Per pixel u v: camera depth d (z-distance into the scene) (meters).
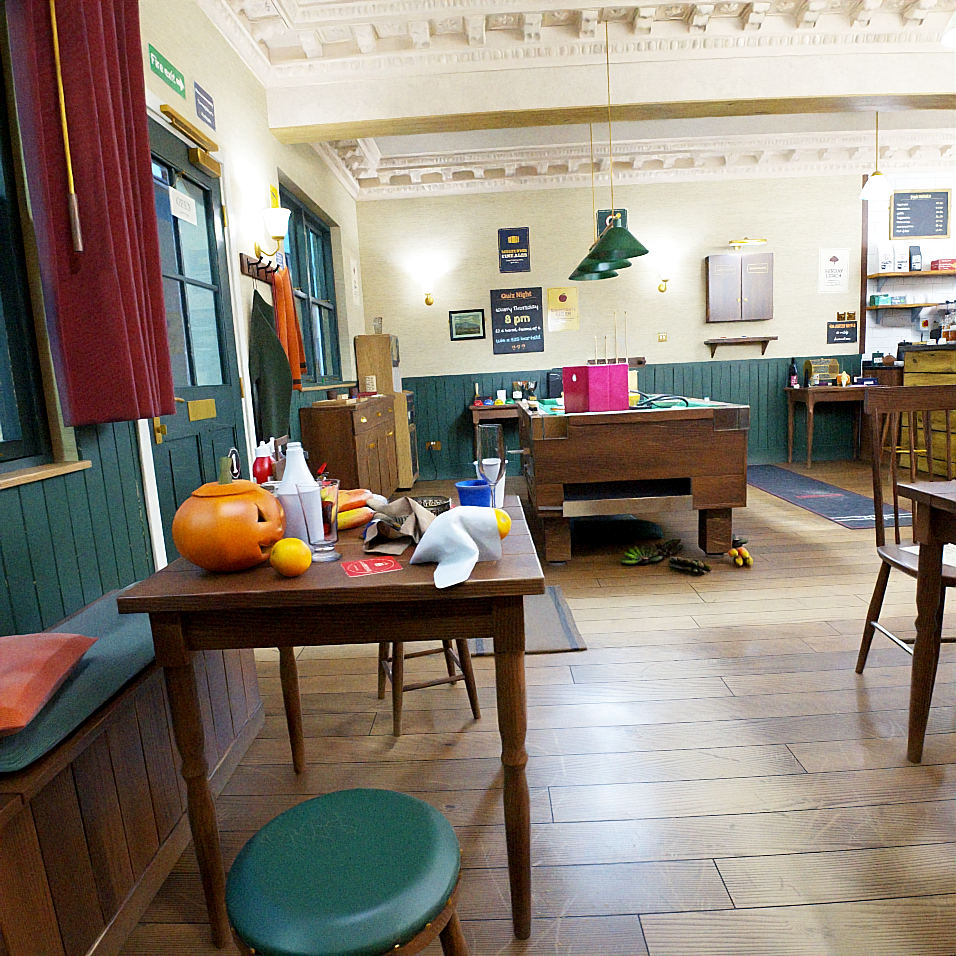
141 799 1.349
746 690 2.099
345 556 1.234
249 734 1.933
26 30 1.522
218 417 2.892
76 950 1.102
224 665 1.810
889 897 1.241
